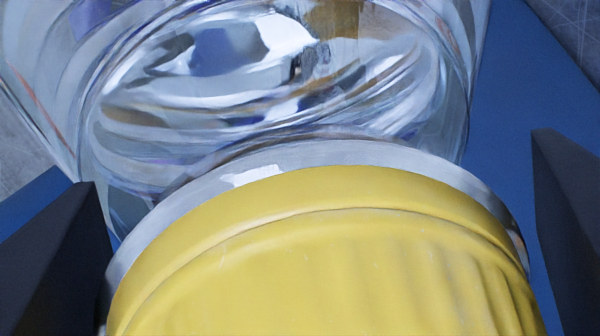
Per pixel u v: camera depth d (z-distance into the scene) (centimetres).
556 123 48.9
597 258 10.7
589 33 51.4
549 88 49.6
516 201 45.4
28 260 11.7
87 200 12.6
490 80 47.6
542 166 12.3
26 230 12.2
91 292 12.6
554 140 12.3
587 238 10.9
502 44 49.1
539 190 12.6
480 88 47.0
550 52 50.8
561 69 50.7
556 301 12.7
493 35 49.0
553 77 50.1
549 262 12.7
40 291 11.4
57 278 11.8
